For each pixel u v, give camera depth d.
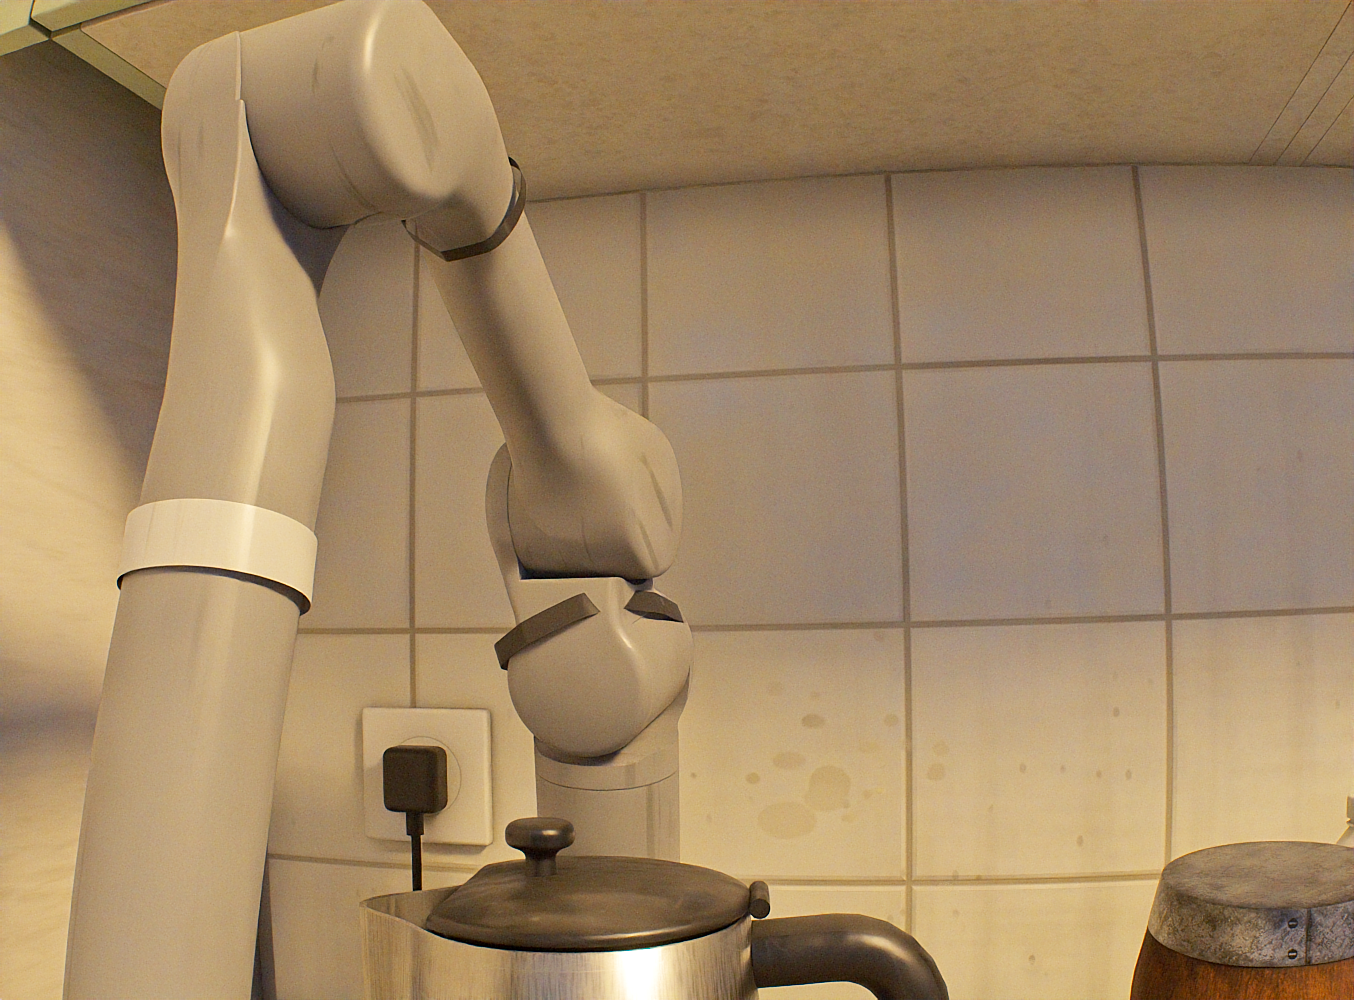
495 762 0.706
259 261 0.292
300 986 0.723
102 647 0.612
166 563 0.256
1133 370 0.645
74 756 0.581
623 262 0.713
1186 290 0.641
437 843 0.710
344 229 0.343
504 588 0.713
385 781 0.685
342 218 0.323
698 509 0.692
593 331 0.714
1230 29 0.474
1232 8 0.454
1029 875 0.636
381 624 0.728
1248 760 0.614
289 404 0.279
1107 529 0.642
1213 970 0.425
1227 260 0.637
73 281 0.590
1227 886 0.452
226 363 0.274
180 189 0.304
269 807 0.264
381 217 0.323
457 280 0.408
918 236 0.677
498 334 0.424
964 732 0.650
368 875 0.718
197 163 0.300
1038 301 0.659
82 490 0.600
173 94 0.304
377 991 0.379
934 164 0.665
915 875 0.649
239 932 0.246
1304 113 0.554
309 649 0.738
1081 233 0.657
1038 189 0.664
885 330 0.677
